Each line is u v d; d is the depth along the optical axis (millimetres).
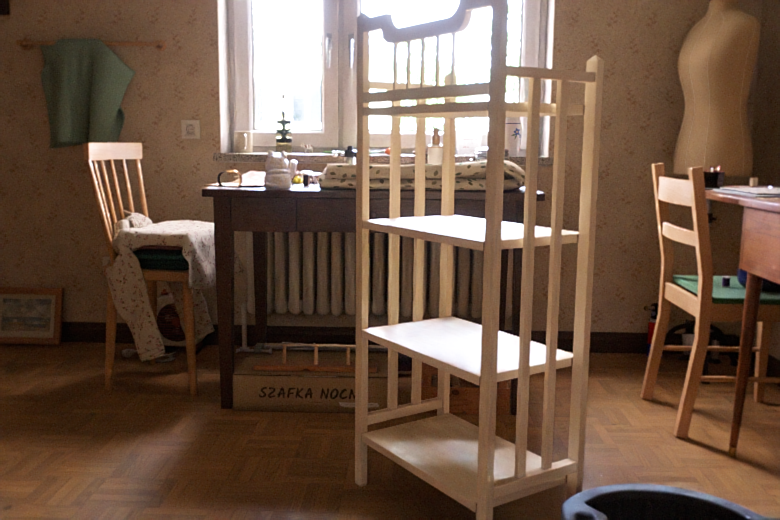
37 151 3312
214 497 1946
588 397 2745
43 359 3143
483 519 1593
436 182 2462
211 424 2445
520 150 3406
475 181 2473
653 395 2775
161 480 2040
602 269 3299
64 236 3363
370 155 3230
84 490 1977
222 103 3288
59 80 3156
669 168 3227
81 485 2005
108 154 2830
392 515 1862
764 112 3085
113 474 2073
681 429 2368
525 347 1601
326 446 2279
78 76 3179
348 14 3327
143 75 3249
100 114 3152
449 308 2105
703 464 2180
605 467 2152
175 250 2688
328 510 1884
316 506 1904
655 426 2470
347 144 3409
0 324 3379
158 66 3241
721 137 2837
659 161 3224
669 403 2691
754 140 3171
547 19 3294
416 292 2044
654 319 3239
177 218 3333
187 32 3216
